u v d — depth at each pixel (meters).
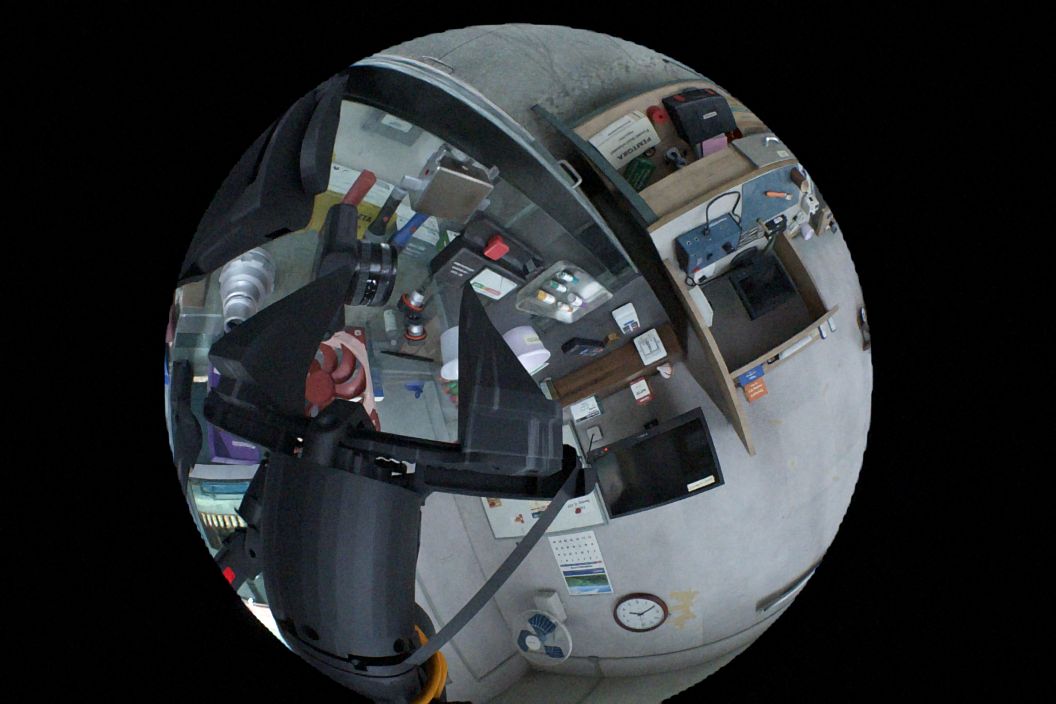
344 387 0.317
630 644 0.998
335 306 0.120
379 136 0.430
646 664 0.890
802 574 0.451
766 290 0.697
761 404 0.818
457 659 1.111
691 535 0.944
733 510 0.846
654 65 0.444
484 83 0.598
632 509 0.923
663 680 0.685
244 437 0.071
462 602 1.415
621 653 1.012
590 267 0.536
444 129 0.154
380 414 1.658
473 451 0.078
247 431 0.076
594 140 0.692
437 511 1.653
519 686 1.134
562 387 1.016
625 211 1.120
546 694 0.967
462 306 0.118
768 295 0.694
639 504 0.909
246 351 0.064
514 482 0.099
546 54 0.475
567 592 1.275
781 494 0.713
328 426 0.070
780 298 0.669
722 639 0.649
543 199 0.263
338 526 0.055
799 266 0.575
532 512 1.414
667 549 0.999
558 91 0.686
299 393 0.106
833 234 0.411
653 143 0.679
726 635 0.649
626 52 0.394
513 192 0.657
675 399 1.040
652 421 1.074
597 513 1.203
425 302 1.613
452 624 0.060
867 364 0.360
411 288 1.643
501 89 0.643
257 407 0.073
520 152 0.198
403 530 0.070
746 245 0.687
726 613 0.721
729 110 0.388
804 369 0.691
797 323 0.706
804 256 0.635
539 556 1.394
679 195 0.503
